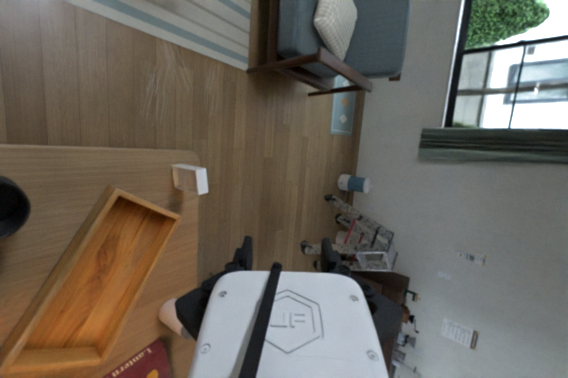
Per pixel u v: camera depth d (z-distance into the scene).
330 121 2.569
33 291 0.411
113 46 1.031
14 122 0.845
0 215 0.365
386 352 2.643
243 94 1.612
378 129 2.956
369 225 2.306
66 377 0.465
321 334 0.127
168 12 1.176
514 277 2.266
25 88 0.854
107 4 0.992
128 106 1.106
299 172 2.254
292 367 0.110
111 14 1.007
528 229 2.186
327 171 2.676
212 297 0.153
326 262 0.210
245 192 1.754
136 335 0.559
